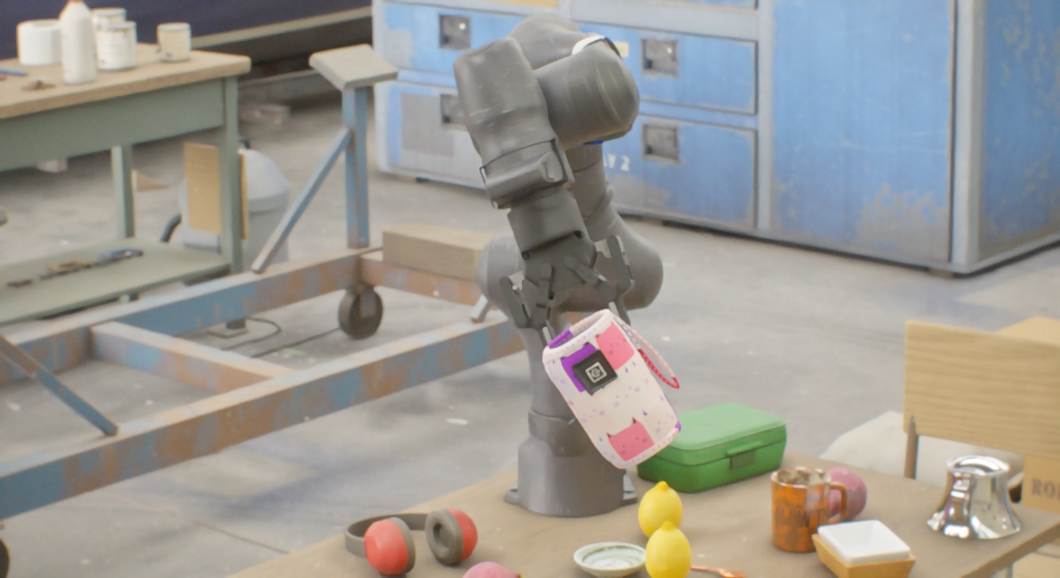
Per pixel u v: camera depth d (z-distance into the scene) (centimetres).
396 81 891.1
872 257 781.2
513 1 846.0
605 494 331.7
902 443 518.4
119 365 668.4
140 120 658.3
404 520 324.3
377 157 907.6
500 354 609.6
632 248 322.3
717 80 791.7
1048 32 761.4
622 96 259.3
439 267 657.5
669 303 727.2
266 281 656.1
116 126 652.0
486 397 635.4
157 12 879.9
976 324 699.8
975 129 734.6
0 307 646.5
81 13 639.4
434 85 881.1
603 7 819.6
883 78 747.9
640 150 819.6
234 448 595.4
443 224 834.6
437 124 881.2
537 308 253.9
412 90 886.1
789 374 652.6
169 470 579.0
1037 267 766.1
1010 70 745.8
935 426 398.3
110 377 656.9
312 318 715.1
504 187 247.3
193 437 533.2
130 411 626.1
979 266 749.8
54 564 516.9
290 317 716.5
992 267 766.7
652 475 343.5
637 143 820.1
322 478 572.6
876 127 753.6
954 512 317.0
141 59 683.8
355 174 678.6
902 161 749.7
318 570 311.3
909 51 739.4
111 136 651.3
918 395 398.9
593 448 329.9
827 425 608.0
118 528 539.2
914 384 398.9
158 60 681.2
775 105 778.1
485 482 344.9
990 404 391.3
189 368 585.7
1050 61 765.3
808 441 595.6
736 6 780.2
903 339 685.1
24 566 515.6
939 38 731.0
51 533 536.0
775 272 763.1
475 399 633.7
